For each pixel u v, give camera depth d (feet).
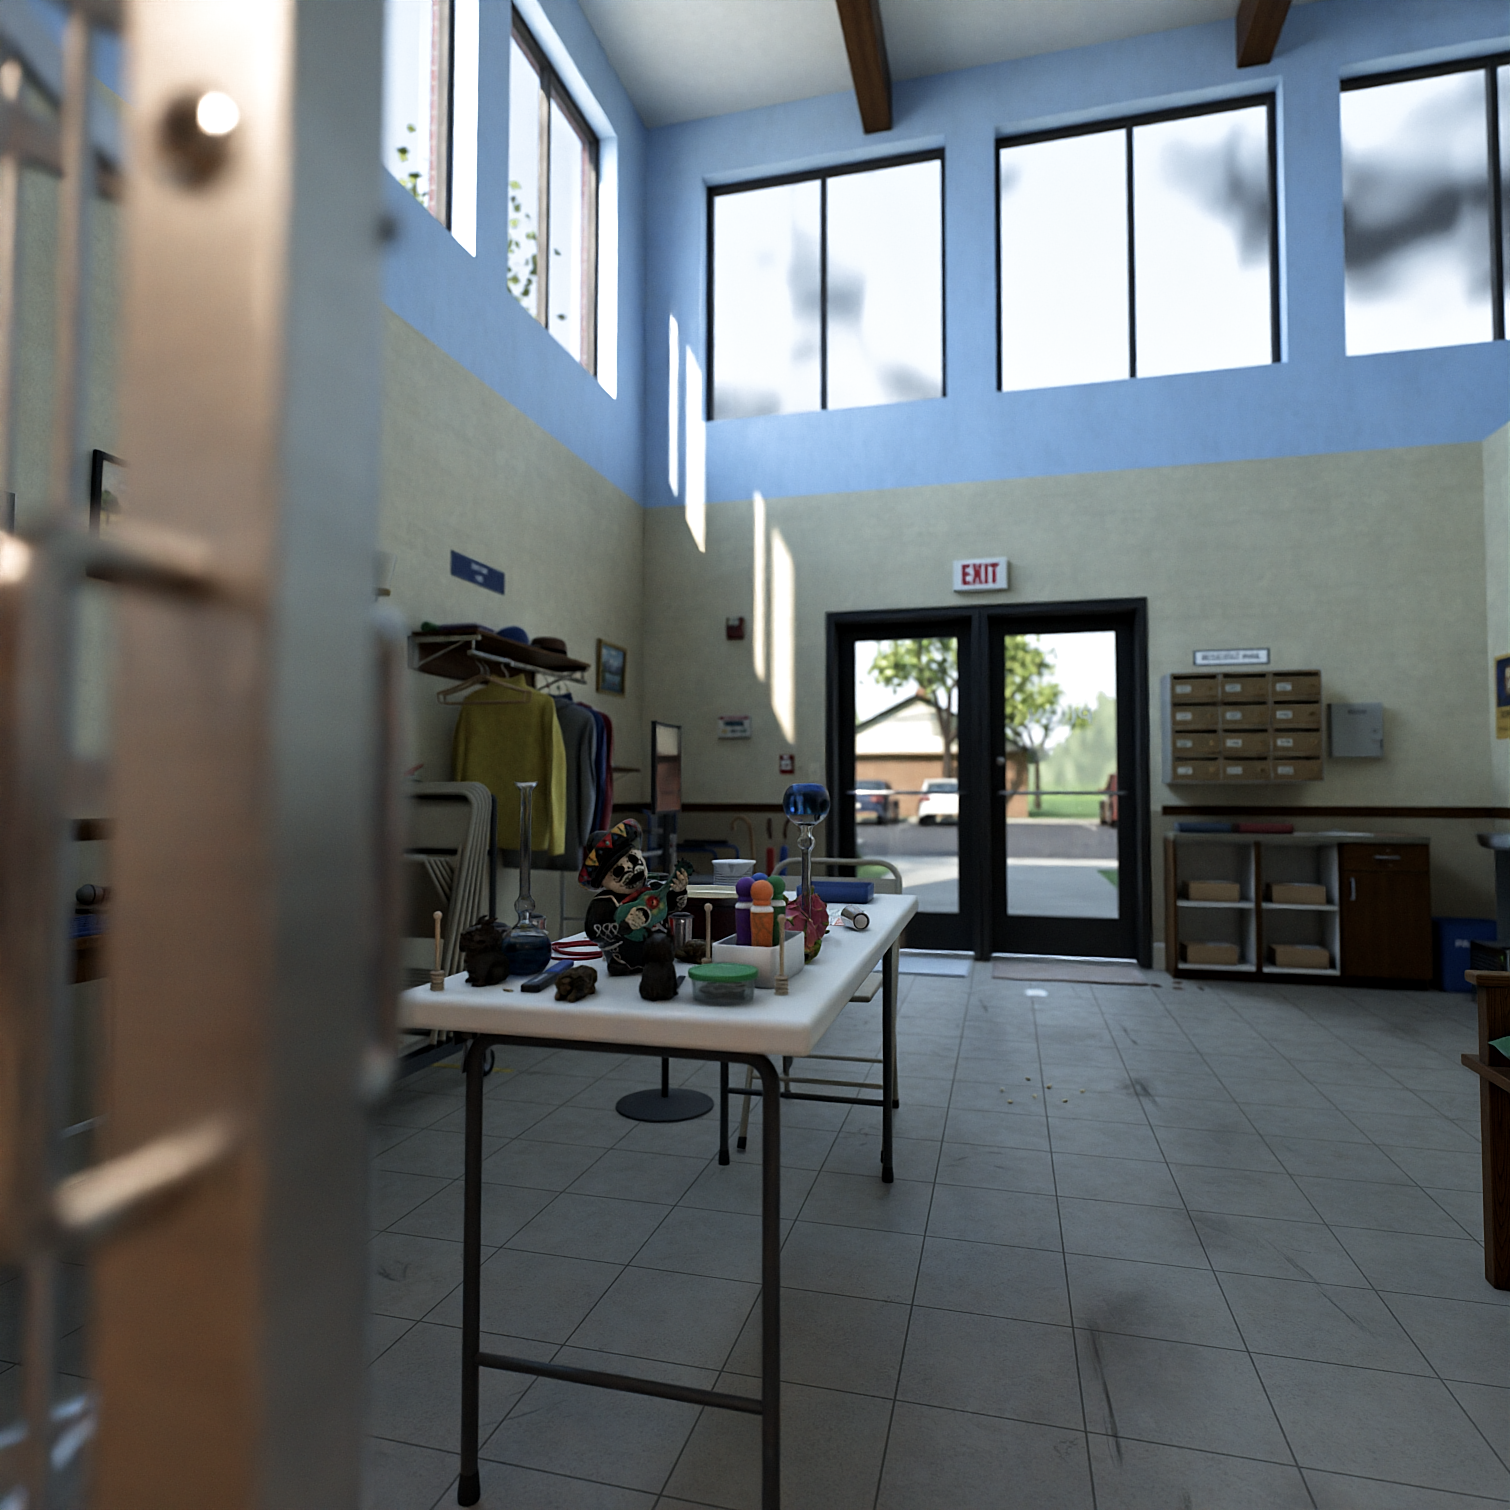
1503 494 16.272
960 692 19.808
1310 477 17.661
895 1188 8.008
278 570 0.820
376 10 0.955
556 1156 8.697
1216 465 18.086
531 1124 9.532
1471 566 16.937
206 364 0.838
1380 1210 7.603
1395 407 17.345
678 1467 4.696
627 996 4.278
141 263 0.861
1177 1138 9.178
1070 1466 4.708
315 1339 0.855
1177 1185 8.080
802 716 19.970
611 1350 5.678
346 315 0.907
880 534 19.695
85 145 1.234
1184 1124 9.566
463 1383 4.480
